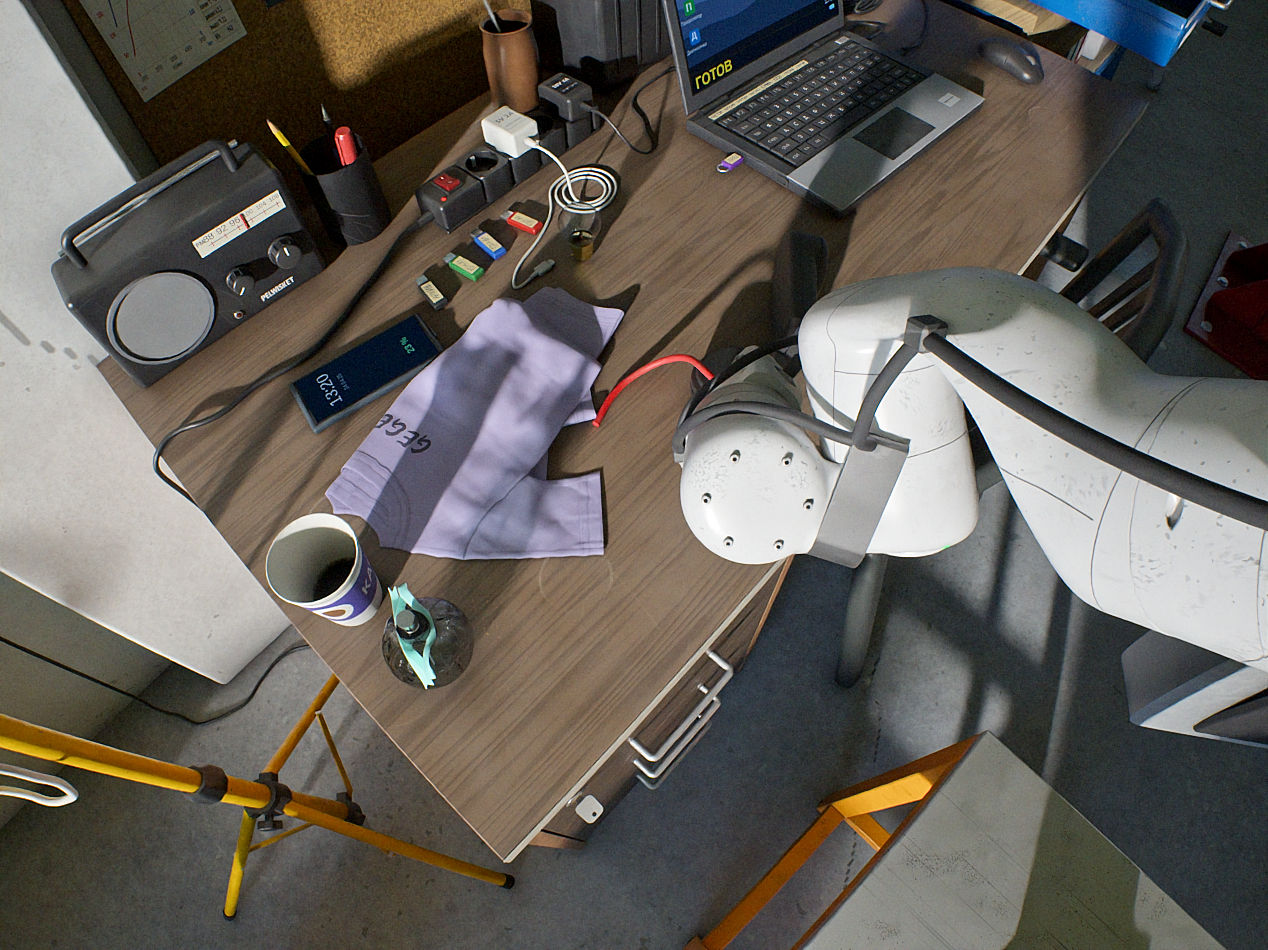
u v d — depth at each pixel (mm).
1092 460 208
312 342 761
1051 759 1212
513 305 717
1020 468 231
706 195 840
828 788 1218
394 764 1268
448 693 581
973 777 592
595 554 630
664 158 875
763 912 1130
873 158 834
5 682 1050
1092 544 208
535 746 559
